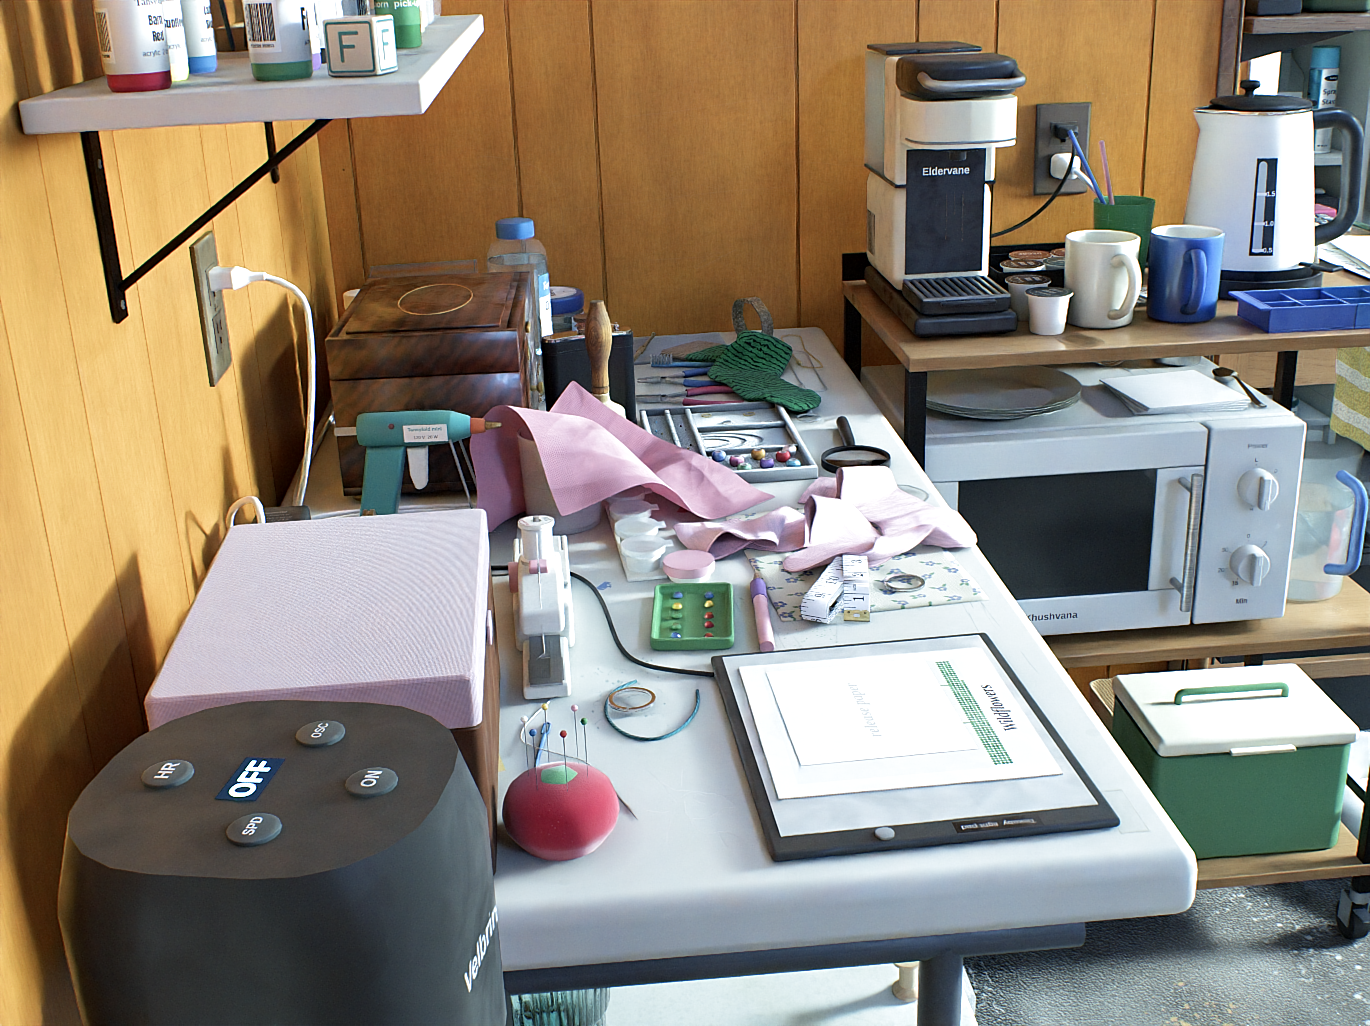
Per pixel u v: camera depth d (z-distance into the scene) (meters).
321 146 1.828
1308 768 1.828
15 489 0.775
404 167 1.846
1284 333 1.602
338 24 0.848
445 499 1.385
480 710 0.786
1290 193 1.718
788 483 1.392
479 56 1.807
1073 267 1.634
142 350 1.023
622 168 1.869
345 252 1.876
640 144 1.860
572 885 0.811
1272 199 1.715
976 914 0.814
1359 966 1.845
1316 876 1.841
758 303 1.841
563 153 1.856
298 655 0.802
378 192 1.854
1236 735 1.807
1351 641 1.727
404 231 1.873
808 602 1.101
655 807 0.882
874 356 1.983
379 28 0.852
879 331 1.703
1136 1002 1.801
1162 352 1.582
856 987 1.019
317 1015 0.511
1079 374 1.855
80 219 0.907
